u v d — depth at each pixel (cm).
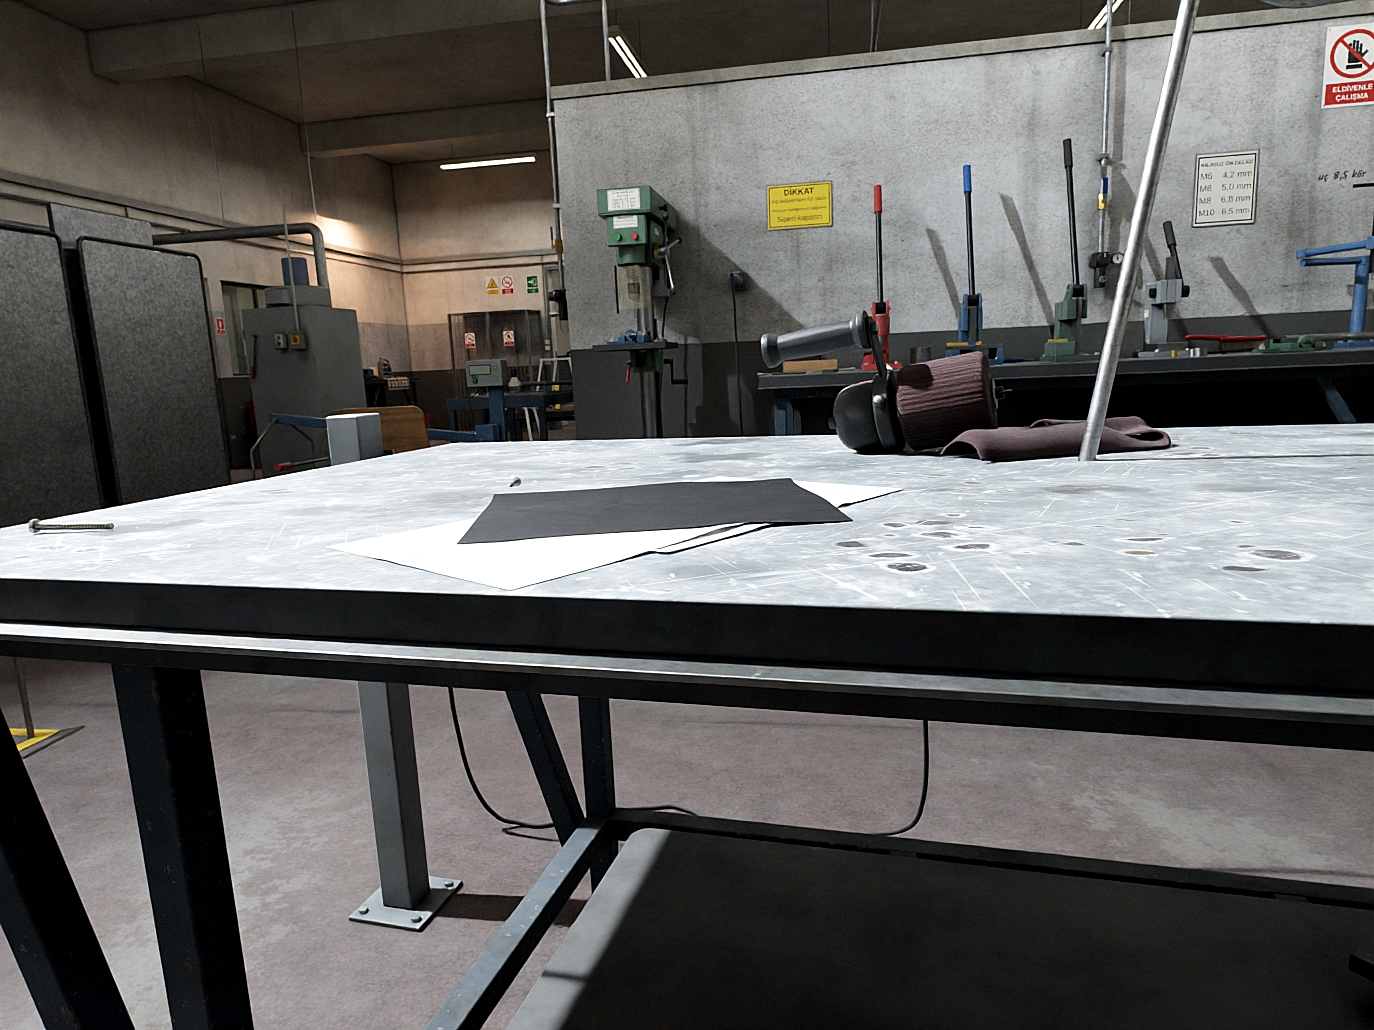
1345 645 35.4
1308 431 105.3
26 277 456.3
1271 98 325.7
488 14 716.6
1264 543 49.3
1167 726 41.2
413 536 63.5
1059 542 52.0
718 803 183.3
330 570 53.7
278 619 50.7
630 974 104.2
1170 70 82.6
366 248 1244.3
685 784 192.2
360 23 736.0
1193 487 69.2
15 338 449.6
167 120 874.1
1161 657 37.4
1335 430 105.0
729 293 372.8
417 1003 129.0
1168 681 37.6
